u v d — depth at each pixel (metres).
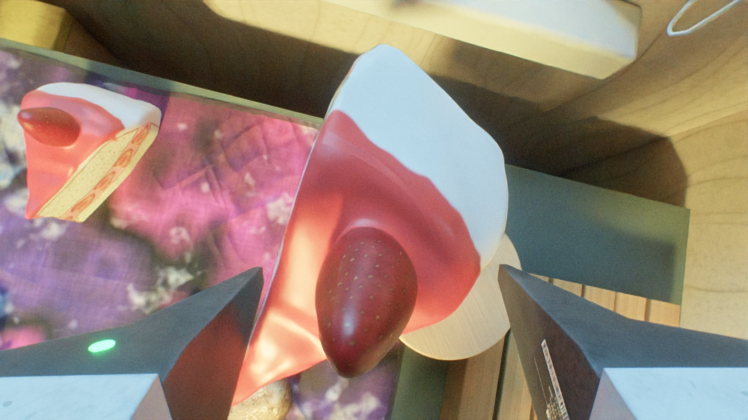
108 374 0.074
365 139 0.104
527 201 0.391
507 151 0.656
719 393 0.067
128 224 0.335
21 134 0.330
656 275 0.403
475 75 0.444
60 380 0.070
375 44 0.424
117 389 0.068
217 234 0.344
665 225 0.411
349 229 0.100
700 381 0.069
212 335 0.093
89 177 0.291
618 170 0.569
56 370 0.075
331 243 0.101
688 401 0.066
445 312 0.108
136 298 0.329
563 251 0.391
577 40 0.287
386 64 0.126
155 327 0.090
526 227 0.388
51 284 0.321
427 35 0.390
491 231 0.122
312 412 0.340
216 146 0.352
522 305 0.112
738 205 0.393
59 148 0.271
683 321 0.422
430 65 0.443
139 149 0.328
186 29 0.475
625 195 0.408
